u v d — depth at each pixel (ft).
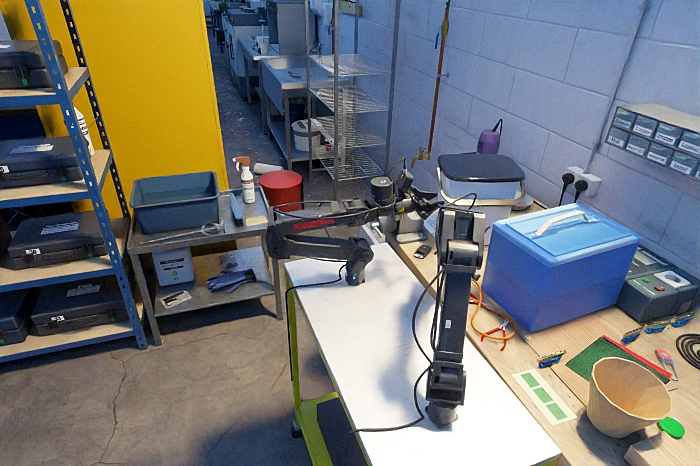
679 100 4.423
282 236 3.903
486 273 4.468
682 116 4.247
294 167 14.661
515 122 6.745
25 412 6.607
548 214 4.358
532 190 6.612
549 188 6.274
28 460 5.988
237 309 8.620
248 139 16.869
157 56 7.674
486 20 7.043
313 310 4.123
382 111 11.597
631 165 5.017
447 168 4.987
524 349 3.920
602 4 5.070
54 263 6.747
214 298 7.819
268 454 6.105
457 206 5.028
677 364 3.818
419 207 4.082
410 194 4.174
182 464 5.966
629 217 5.140
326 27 14.298
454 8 7.825
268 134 16.819
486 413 3.215
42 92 5.380
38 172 6.057
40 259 6.638
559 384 3.601
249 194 8.075
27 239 6.631
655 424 3.311
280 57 15.632
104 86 7.649
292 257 10.178
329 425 5.339
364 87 12.581
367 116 12.700
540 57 6.073
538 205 6.304
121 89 7.754
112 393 6.912
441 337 2.988
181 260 7.901
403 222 5.368
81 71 6.407
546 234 4.008
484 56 7.222
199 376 7.219
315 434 5.594
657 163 4.239
